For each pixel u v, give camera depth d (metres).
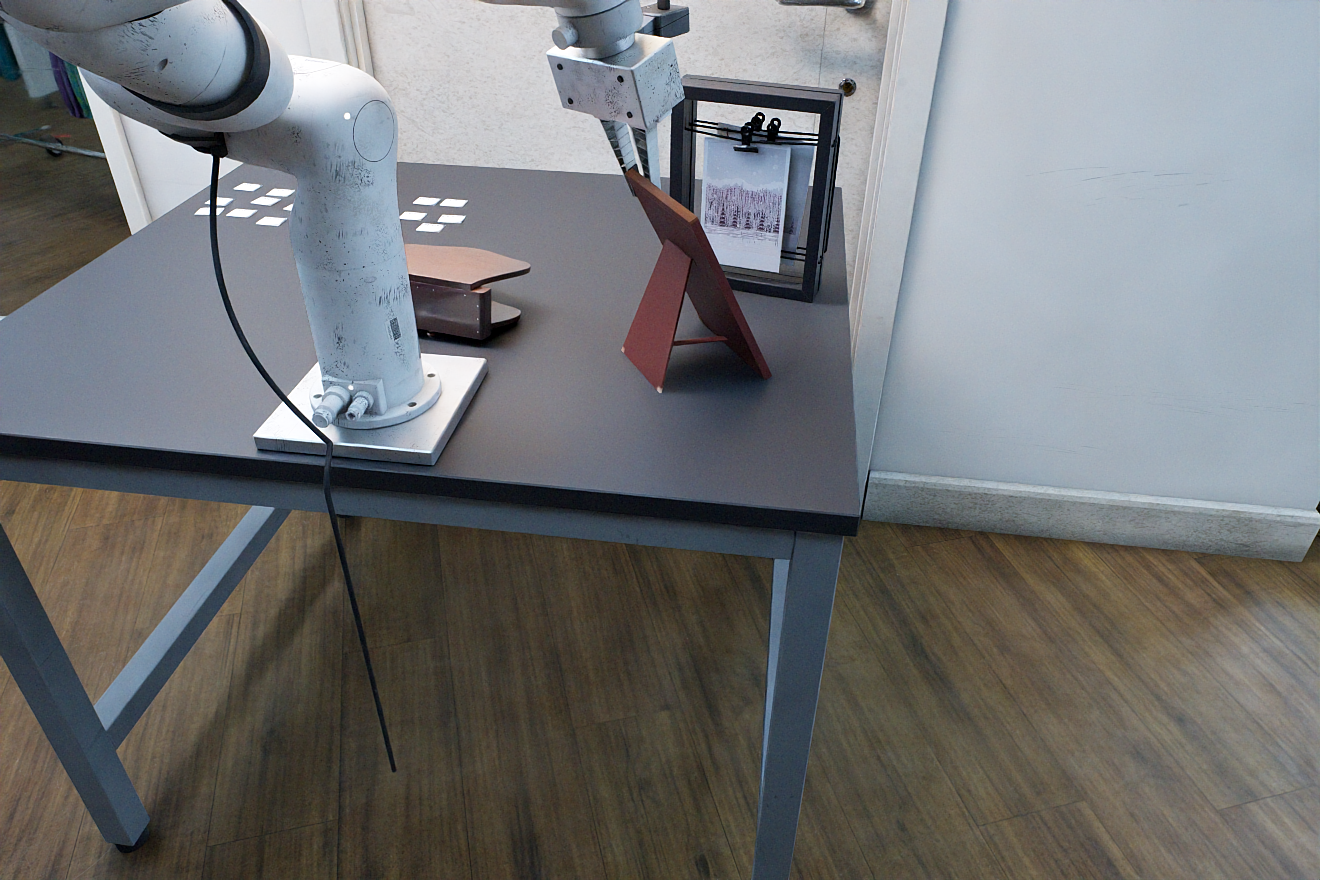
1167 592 1.813
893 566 1.866
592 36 0.820
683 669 1.642
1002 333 1.717
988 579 1.838
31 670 1.129
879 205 1.602
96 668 1.631
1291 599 1.800
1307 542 1.859
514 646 1.682
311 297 0.832
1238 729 1.548
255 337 1.061
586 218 1.364
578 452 0.884
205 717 1.547
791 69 1.563
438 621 1.731
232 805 1.415
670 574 1.840
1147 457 1.820
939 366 1.773
